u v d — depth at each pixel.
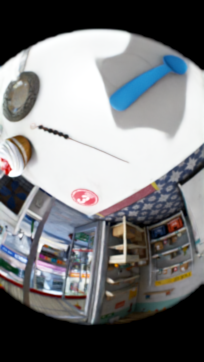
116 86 0.074
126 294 0.817
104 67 0.057
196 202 0.701
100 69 0.060
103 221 1.836
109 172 0.153
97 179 0.164
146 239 1.701
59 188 0.189
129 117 0.098
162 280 0.833
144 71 0.053
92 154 0.136
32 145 0.130
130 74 0.060
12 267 0.368
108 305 0.495
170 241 1.382
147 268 1.384
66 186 0.183
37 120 0.104
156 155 0.125
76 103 0.091
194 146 0.101
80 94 0.084
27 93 0.070
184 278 0.464
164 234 1.532
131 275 1.246
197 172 0.860
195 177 0.846
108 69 0.059
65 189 0.189
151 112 0.089
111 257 1.239
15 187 0.782
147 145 0.118
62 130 0.115
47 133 0.117
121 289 0.862
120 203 1.408
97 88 0.078
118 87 0.075
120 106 0.087
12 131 0.110
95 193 0.187
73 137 0.121
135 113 0.094
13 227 0.502
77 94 0.084
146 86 0.063
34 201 1.095
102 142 0.123
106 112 0.097
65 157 0.142
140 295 0.793
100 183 0.170
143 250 1.587
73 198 0.204
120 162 0.140
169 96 0.067
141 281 1.171
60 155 0.140
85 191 0.186
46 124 0.109
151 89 0.069
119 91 0.074
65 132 0.117
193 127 0.083
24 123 0.104
